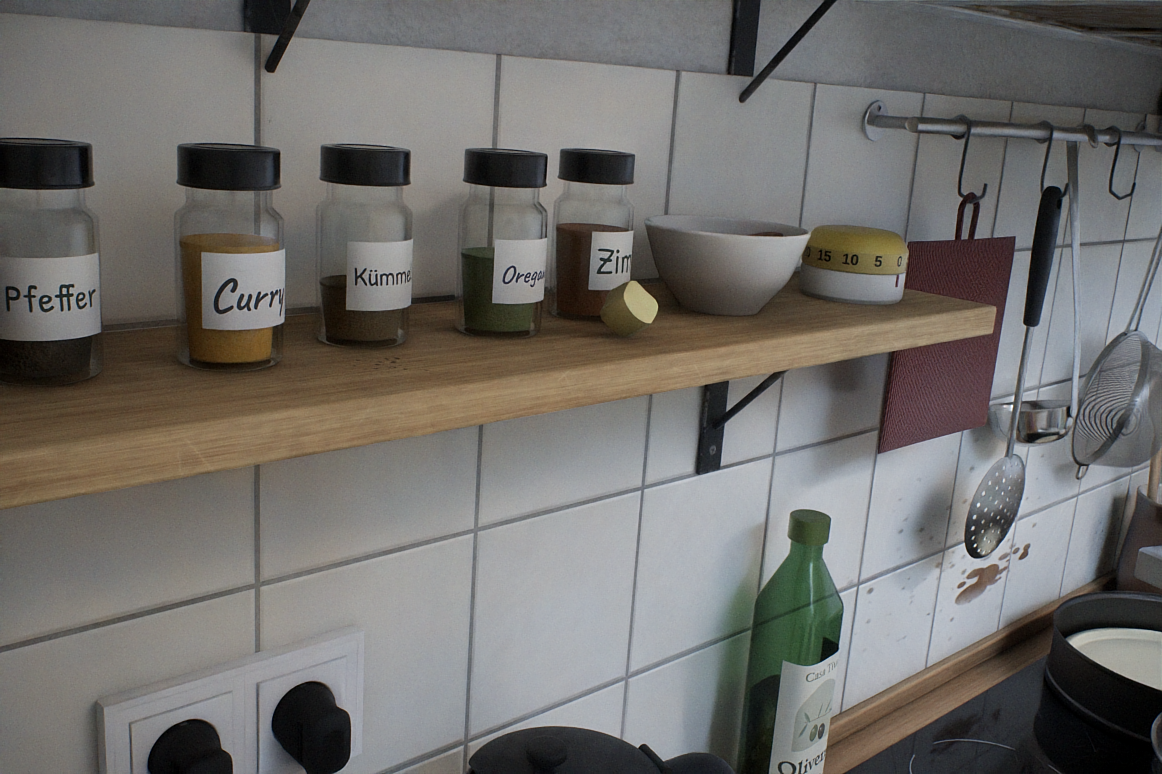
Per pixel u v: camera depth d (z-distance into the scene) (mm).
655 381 581
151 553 594
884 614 1127
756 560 960
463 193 675
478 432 724
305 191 606
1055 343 1247
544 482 773
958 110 1013
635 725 900
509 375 520
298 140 597
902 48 946
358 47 608
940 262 910
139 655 602
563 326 633
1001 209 1103
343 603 684
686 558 895
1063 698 1187
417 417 486
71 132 521
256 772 657
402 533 702
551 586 800
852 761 1067
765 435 929
